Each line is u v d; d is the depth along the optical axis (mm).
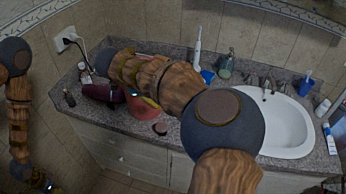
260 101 870
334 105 894
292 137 771
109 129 716
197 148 157
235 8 755
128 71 292
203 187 125
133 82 287
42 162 703
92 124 788
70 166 935
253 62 900
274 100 839
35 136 650
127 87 443
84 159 1081
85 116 715
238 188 119
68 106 749
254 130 147
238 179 122
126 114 734
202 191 124
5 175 484
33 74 594
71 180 954
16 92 303
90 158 1157
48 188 418
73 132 931
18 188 547
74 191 993
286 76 887
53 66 696
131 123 702
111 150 951
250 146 144
